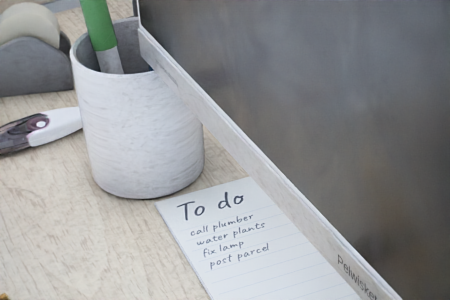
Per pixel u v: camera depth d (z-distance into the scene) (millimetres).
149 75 729
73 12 1035
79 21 1019
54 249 747
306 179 544
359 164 486
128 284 714
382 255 491
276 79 541
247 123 593
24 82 909
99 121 756
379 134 461
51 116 856
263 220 757
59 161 833
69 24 1016
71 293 709
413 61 419
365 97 463
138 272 723
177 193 792
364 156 480
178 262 729
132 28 798
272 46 534
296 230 746
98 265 731
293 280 704
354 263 518
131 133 753
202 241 742
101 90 738
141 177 773
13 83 909
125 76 729
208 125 647
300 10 495
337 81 482
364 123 471
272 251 729
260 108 571
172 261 730
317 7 478
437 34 397
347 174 500
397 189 461
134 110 742
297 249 729
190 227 755
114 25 794
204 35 613
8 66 900
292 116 537
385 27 430
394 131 449
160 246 744
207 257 728
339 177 509
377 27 436
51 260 738
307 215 553
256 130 585
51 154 842
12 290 714
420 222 451
